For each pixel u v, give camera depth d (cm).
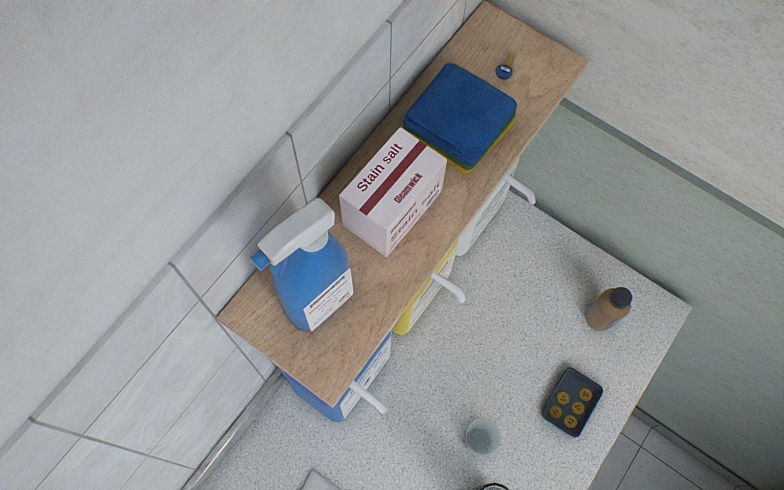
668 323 150.1
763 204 116.2
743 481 217.1
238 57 65.5
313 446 139.7
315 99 85.0
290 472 137.8
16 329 60.7
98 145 55.8
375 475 137.9
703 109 107.8
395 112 107.7
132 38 52.1
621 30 105.5
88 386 76.1
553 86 109.9
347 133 98.4
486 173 104.1
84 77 50.2
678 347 175.3
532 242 156.3
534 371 145.8
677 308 151.3
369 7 83.1
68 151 53.2
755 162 109.9
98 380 77.3
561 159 142.1
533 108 108.3
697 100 107.2
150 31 53.3
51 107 49.2
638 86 112.5
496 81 110.0
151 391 91.9
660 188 129.7
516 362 146.4
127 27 51.0
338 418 134.9
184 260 78.2
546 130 137.5
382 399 143.2
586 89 120.8
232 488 136.6
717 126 108.8
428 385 144.4
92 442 85.4
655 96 112.0
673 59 103.7
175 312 84.1
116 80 53.2
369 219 90.7
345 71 86.5
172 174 67.4
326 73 83.5
